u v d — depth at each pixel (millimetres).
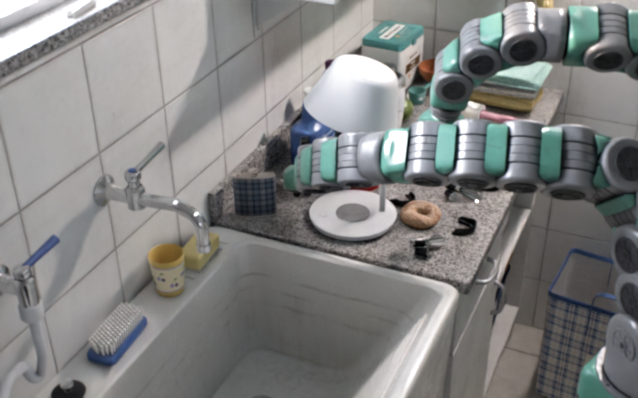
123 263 1608
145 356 1545
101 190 1481
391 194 1964
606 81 2375
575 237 2655
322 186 1555
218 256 1765
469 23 1521
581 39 1424
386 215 1860
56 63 1321
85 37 1380
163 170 1669
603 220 2587
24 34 1259
